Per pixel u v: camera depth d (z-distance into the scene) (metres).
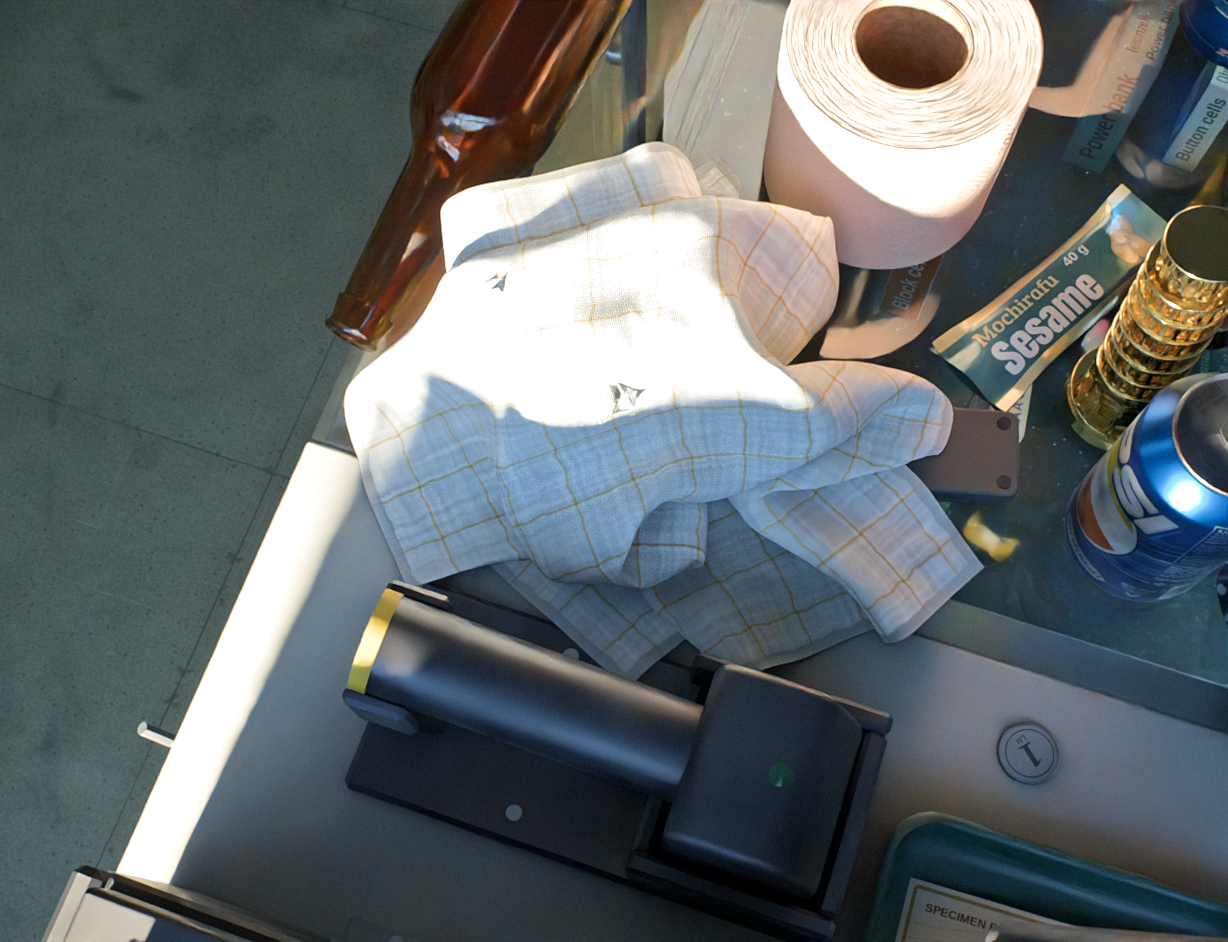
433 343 0.578
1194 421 0.514
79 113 1.759
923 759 0.594
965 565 0.618
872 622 0.596
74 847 1.468
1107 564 0.587
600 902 0.577
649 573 0.592
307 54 1.783
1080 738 0.596
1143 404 0.604
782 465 0.589
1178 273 0.527
